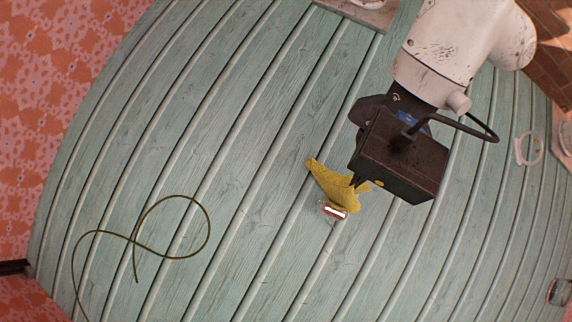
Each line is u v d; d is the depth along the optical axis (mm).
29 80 301
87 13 359
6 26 183
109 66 486
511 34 139
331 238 426
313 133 459
